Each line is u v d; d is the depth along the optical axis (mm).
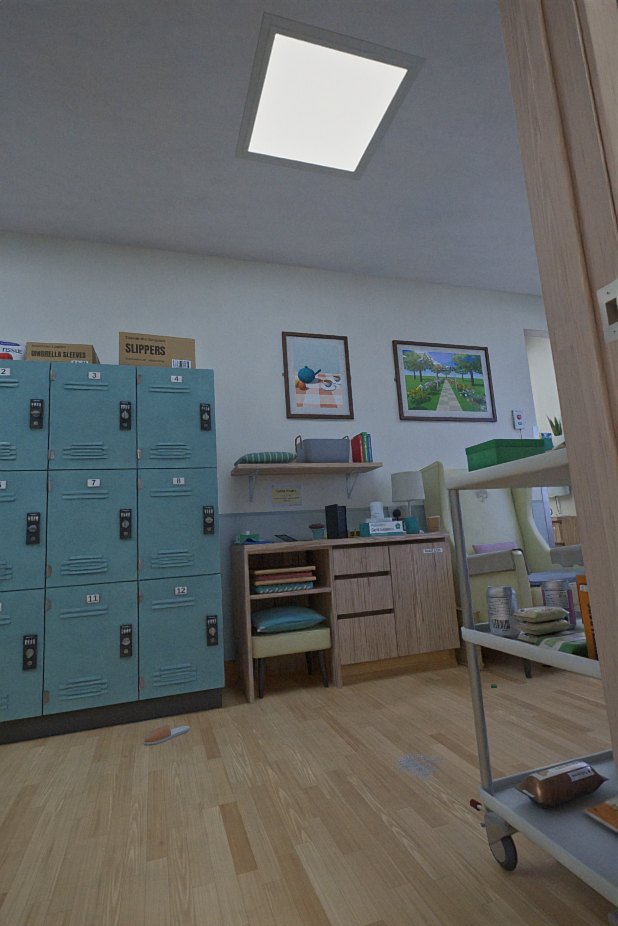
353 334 3277
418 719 1941
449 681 2407
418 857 1113
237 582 2573
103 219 2659
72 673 2039
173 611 2203
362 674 2508
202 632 2226
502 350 3655
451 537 2918
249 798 1420
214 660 2221
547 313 726
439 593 2659
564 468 890
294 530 2911
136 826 1313
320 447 2792
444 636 2623
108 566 2152
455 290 3615
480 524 3078
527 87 751
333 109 2067
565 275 672
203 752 1760
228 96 1980
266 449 2946
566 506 4616
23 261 2700
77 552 2124
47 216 2608
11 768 1731
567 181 670
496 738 1718
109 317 2793
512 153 2380
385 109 2083
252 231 2844
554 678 2347
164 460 2307
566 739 1673
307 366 3118
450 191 2617
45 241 2756
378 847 1158
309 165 2362
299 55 1828
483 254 3237
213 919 967
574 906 941
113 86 1906
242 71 1880
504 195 2676
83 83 1886
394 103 2053
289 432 3011
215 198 2555
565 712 1914
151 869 1132
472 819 1246
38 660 2009
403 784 1443
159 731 1891
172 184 2437
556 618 999
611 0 678
